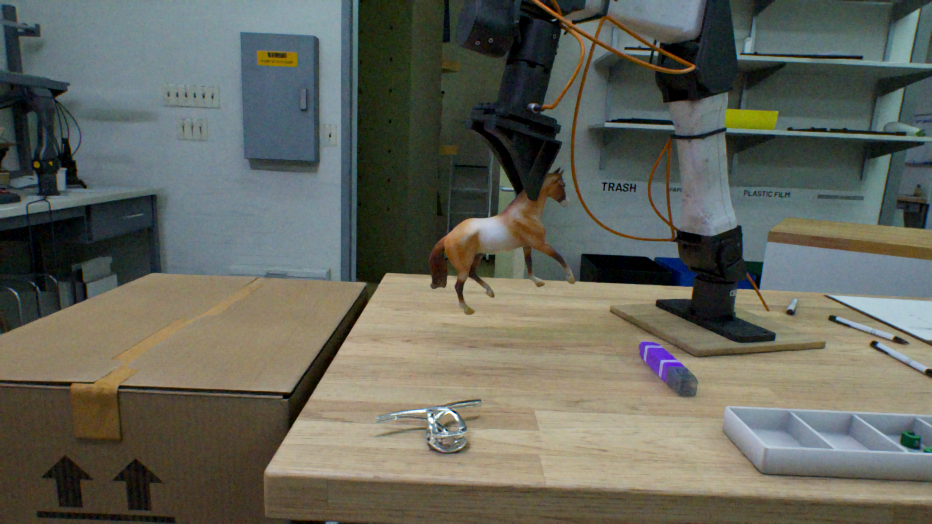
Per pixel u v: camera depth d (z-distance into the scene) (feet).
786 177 10.287
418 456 1.654
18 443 1.999
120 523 2.066
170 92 10.040
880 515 1.556
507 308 3.223
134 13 9.793
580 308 3.293
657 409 2.031
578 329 2.902
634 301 3.505
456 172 20.669
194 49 9.906
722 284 2.868
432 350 2.511
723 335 2.763
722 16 2.463
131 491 2.038
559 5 2.197
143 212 9.740
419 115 14.722
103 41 9.890
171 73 9.991
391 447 1.696
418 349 2.515
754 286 3.140
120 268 10.719
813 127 9.335
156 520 2.062
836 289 6.262
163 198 10.443
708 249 2.772
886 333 2.976
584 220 10.472
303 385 2.129
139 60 9.950
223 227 10.545
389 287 3.570
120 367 2.104
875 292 6.072
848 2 9.678
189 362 2.175
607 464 1.657
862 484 1.615
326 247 10.609
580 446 1.752
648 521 1.565
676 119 2.717
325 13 9.771
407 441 1.734
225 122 10.156
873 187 10.313
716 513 1.558
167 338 2.413
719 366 2.478
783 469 1.636
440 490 1.550
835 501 1.550
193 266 10.701
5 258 9.751
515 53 2.275
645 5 2.395
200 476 2.022
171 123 10.167
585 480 1.572
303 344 2.423
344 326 2.861
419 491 1.551
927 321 3.311
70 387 1.961
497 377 2.249
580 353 2.559
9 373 2.015
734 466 1.678
